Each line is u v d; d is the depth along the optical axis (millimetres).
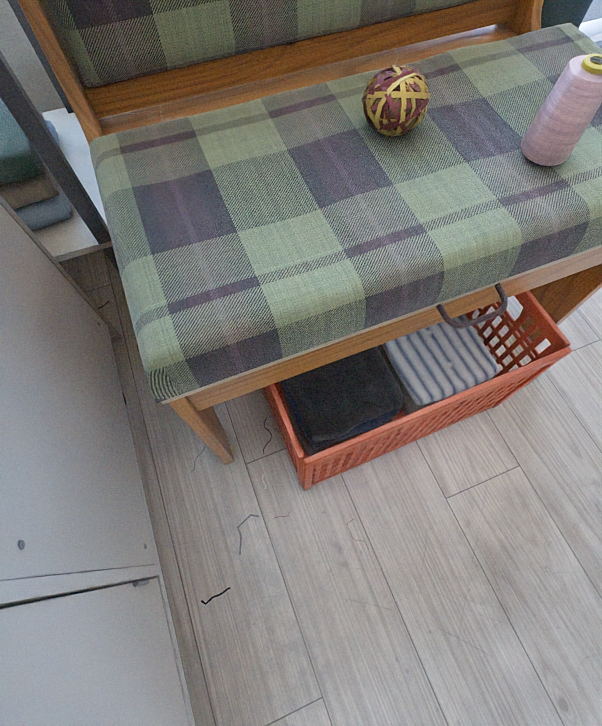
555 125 465
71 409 591
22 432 450
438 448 883
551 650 728
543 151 492
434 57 614
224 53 605
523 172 514
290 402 773
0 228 573
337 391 743
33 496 428
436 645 731
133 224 466
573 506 833
